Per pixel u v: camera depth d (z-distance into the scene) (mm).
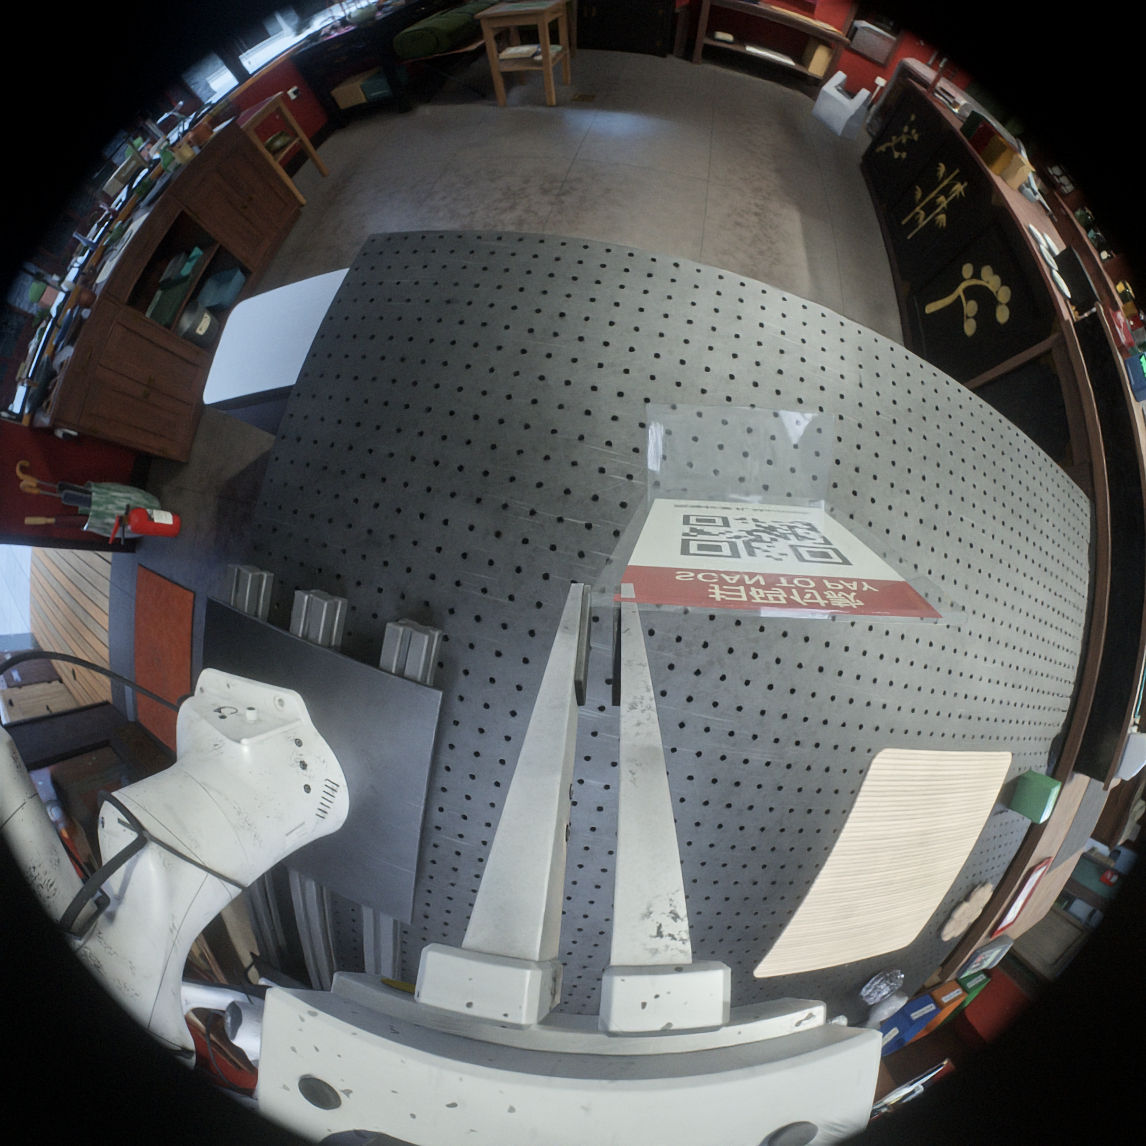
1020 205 368
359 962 371
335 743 330
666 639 369
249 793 225
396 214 1310
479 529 376
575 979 362
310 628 339
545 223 1284
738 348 372
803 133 1262
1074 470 428
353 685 330
